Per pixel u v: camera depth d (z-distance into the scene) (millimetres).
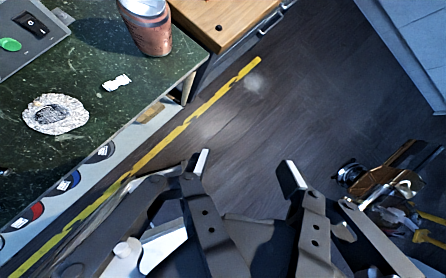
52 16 213
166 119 899
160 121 891
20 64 233
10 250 767
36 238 922
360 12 1397
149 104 307
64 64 265
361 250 75
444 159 2025
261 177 1300
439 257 2266
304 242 63
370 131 1595
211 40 313
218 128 1154
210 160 1163
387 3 1232
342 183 1494
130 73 292
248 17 322
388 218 1050
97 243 57
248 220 75
